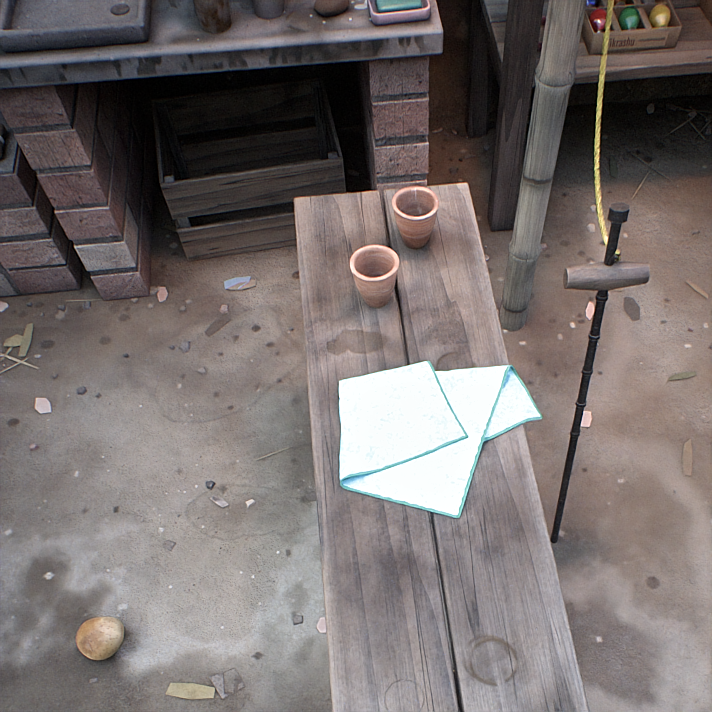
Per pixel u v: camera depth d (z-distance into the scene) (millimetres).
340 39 1168
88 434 1462
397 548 842
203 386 1514
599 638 1273
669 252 1678
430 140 1851
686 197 1758
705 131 1864
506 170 1563
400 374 934
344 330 985
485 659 784
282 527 1370
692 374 1521
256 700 1227
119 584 1320
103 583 1321
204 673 1248
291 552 1347
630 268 919
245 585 1319
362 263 977
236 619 1290
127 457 1438
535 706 762
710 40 1437
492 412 921
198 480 1415
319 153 1798
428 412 913
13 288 1603
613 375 1524
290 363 1540
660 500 1393
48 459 1437
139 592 1313
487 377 938
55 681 1242
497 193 1613
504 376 933
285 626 1284
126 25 1133
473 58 1680
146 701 1226
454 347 972
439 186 1109
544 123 1153
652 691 1232
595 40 1392
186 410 1488
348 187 1776
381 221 1076
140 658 1259
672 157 1821
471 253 1047
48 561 1340
